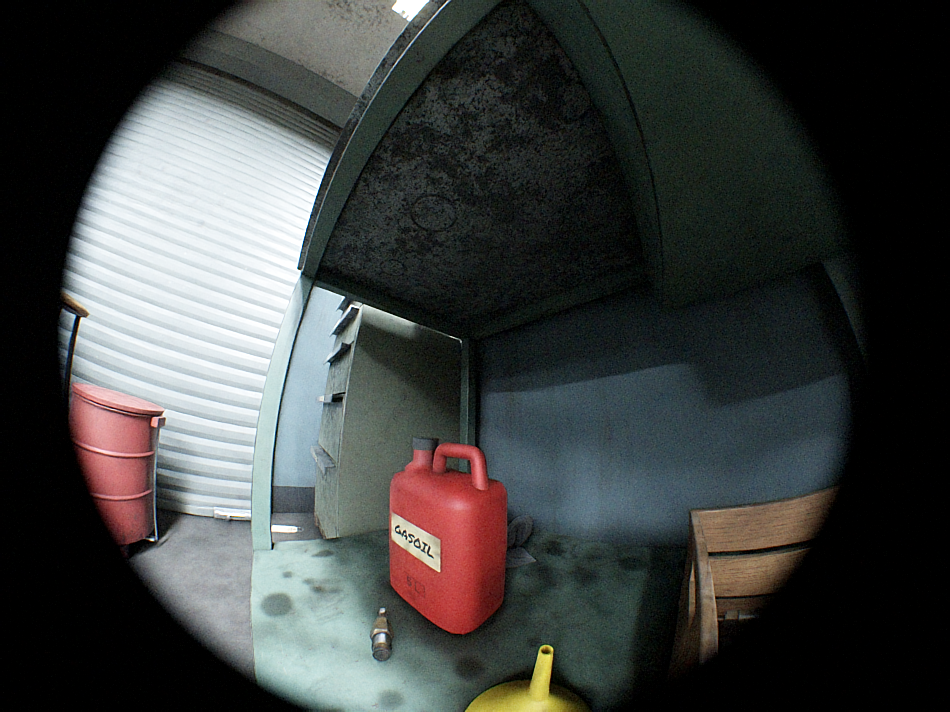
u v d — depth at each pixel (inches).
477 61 5.51
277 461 26.96
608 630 4.39
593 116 7.14
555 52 4.73
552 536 15.72
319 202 12.22
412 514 9.77
